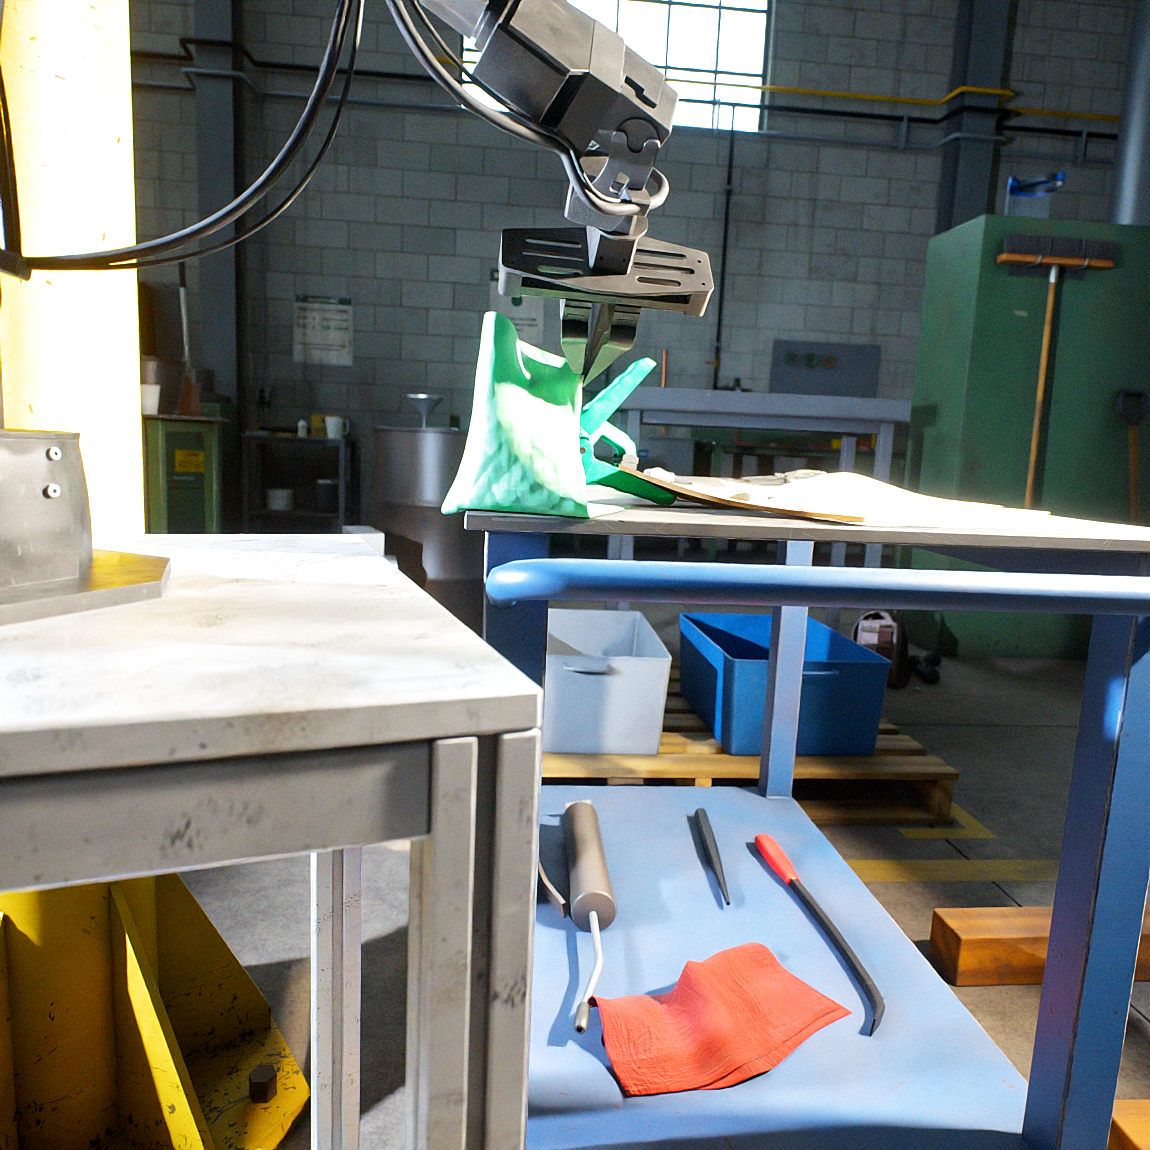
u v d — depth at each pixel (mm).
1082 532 704
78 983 947
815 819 1989
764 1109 850
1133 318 3574
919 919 1605
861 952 1125
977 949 1396
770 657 1603
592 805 1541
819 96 6755
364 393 6789
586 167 540
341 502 6256
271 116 6419
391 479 3371
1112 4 6850
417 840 332
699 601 540
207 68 6059
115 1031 987
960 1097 878
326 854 746
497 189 6644
